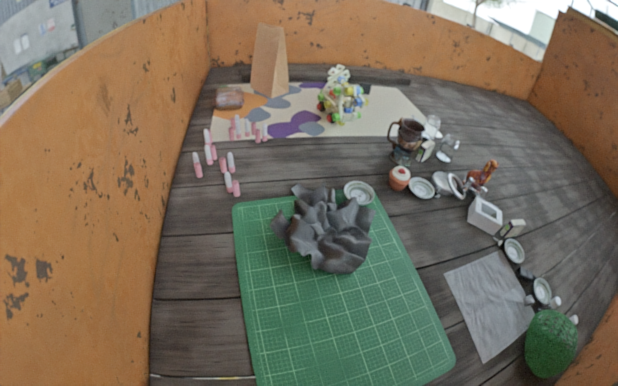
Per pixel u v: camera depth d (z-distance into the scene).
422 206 0.785
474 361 0.433
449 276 0.607
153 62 0.575
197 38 1.079
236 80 1.344
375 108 1.232
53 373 0.134
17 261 0.139
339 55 1.594
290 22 1.377
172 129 0.784
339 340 0.483
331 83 1.093
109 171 0.384
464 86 1.826
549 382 0.330
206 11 1.261
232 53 1.454
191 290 0.530
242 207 0.717
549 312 0.419
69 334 0.197
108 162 0.381
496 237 0.711
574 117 1.490
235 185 0.713
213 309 0.507
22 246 0.153
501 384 0.373
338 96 0.946
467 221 0.754
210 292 0.534
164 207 0.682
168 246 0.602
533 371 0.359
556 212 0.831
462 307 0.540
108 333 0.292
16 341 0.099
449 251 0.666
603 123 1.135
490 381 0.386
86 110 0.299
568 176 1.094
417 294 0.567
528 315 0.501
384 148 0.990
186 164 0.825
